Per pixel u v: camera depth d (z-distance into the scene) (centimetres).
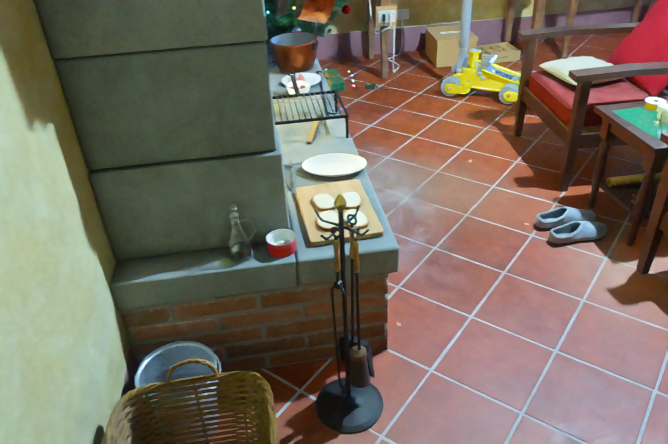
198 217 170.3
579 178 291.9
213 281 170.2
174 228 171.0
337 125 250.0
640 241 245.8
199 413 151.6
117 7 136.9
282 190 169.8
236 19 142.6
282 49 298.1
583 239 245.4
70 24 137.3
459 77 385.3
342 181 205.0
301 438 172.4
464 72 382.6
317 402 182.0
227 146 160.9
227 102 154.2
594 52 451.9
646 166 223.5
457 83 381.3
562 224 255.6
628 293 219.0
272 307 182.2
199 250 177.4
